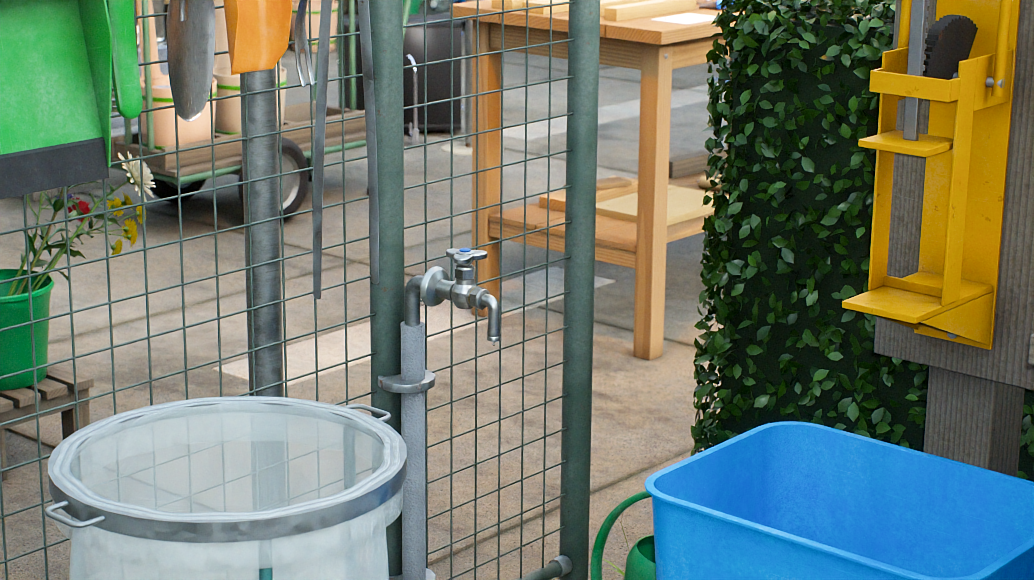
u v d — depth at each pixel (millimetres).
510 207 5846
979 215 2282
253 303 2672
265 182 2623
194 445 3851
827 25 2784
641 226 4343
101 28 2093
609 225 4555
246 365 4346
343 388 4198
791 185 2873
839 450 2439
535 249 5364
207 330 4601
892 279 2272
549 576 3044
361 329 4620
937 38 2160
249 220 2436
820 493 2467
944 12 2259
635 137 6902
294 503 3563
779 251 2908
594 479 3693
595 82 2880
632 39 4203
